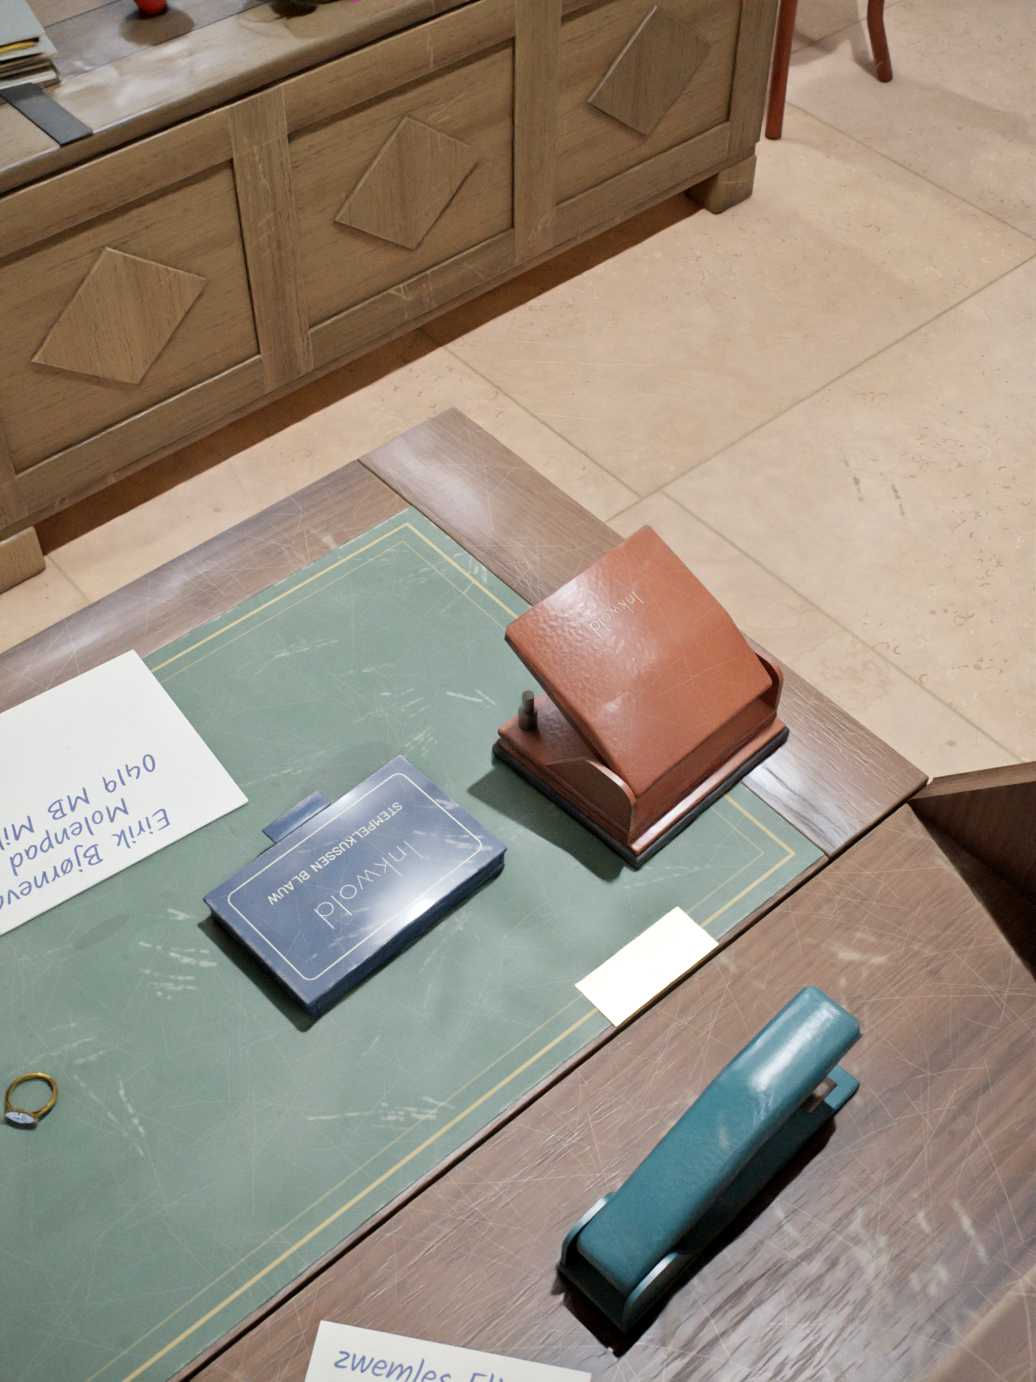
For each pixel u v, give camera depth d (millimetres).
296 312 1911
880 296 2246
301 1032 672
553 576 841
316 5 1749
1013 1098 655
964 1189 630
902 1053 668
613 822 719
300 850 712
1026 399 2107
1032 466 2025
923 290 2255
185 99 1634
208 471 2005
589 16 1954
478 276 2091
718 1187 588
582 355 2157
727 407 2092
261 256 1824
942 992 686
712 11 2098
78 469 1830
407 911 693
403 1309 599
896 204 2389
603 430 2061
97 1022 674
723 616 739
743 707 736
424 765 762
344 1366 585
